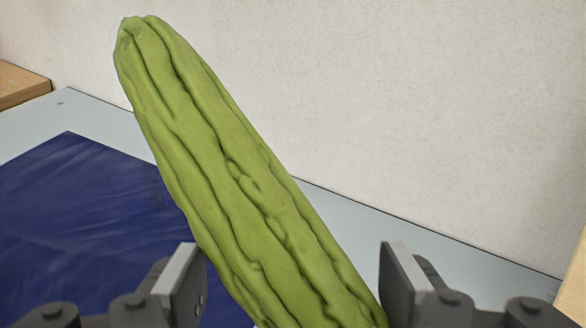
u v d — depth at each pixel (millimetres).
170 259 132
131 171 506
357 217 488
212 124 133
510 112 394
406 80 430
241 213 121
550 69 361
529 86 376
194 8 511
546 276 436
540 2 342
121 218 432
